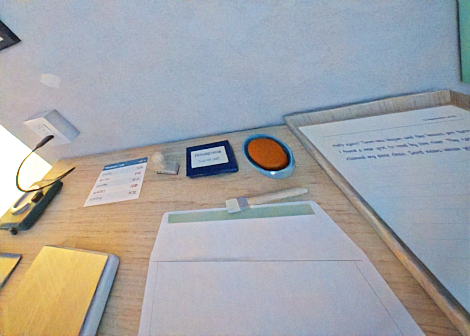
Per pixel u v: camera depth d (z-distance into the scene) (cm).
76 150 44.3
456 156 18.1
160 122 35.7
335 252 15.3
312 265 14.9
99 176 34.8
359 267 14.0
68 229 26.3
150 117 35.5
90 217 27.0
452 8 20.6
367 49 23.9
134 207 26.0
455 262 12.5
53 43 30.9
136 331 15.0
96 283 17.6
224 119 33.0
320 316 12.6
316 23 23.4
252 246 17.5
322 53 25.0
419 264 13.2
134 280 18.2
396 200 16.6
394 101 25.0
